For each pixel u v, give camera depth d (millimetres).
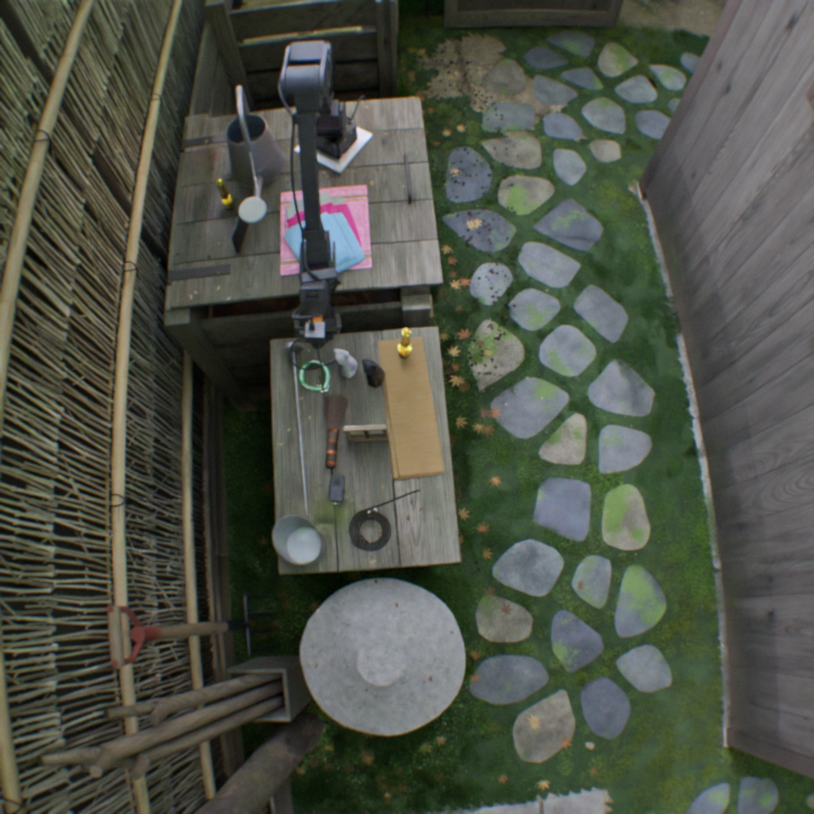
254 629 2164
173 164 2019
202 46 1984
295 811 1975
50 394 1169
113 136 1509
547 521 2273
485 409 2384
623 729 2057
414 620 1513
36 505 1087
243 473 2314
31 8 998
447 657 1505
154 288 1837
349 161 1700
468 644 2153
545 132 2745
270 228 1650
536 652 2140
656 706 2078
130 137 1622
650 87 2849
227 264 1619
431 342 1646
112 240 1527
